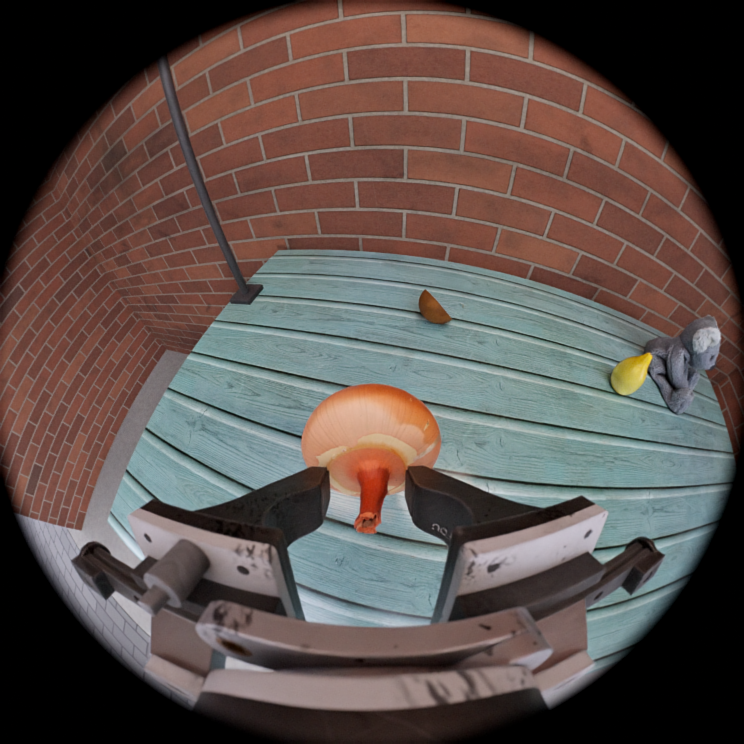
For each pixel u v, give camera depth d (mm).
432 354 356
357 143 354
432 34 128
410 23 114
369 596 186
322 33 142
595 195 273
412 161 367
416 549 213
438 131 300
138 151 321
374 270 492
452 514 75
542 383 315
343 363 355
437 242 514
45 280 474
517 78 157
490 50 127
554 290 449
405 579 195
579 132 189
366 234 543
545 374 324
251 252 655
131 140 280
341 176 425
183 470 266
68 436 731
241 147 369
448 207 434
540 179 308
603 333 370
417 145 335
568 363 333
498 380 324
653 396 274
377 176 412
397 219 491
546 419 283
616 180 220
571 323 387
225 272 748
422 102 256
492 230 444
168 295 936
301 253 565
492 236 456
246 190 474
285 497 77
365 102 274
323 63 203
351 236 557
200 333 1176
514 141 267
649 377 298
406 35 139
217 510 60
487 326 385
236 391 337
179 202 503
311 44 163
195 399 333
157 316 1142
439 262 505
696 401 241
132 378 1254
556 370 327
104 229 582
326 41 159
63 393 705
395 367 346
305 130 336
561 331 375
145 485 248
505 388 316
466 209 425
